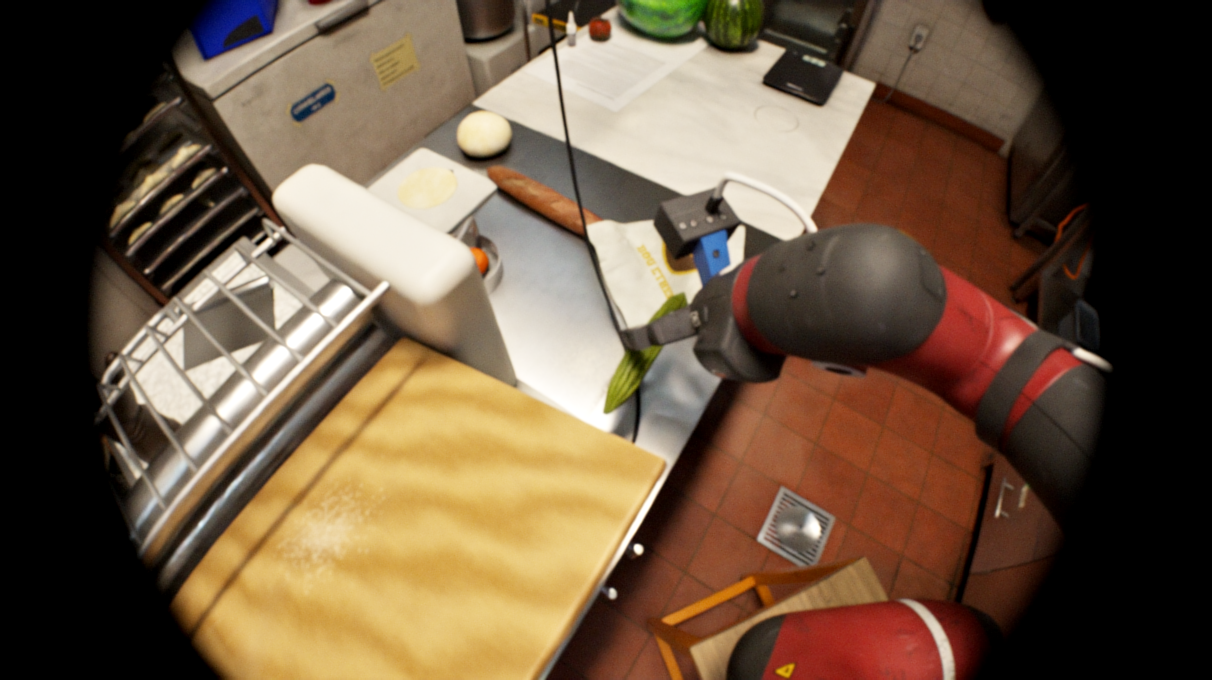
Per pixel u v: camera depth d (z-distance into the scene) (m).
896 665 0.324
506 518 0.286
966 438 1.515
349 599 0.281
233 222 1.550
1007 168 2.341
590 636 1.218
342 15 1.407
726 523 1.380
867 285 0.242
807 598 0.678
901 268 0.238
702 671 0.628
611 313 0.708
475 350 0.452
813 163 0.931
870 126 2.463
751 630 0.398
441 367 0.415
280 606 0.293
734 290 0.348
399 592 0.274
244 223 1.682
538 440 0.320
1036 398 0.242
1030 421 0.241
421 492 0.324
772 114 1.019
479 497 0.304
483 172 0.900
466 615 0.250
